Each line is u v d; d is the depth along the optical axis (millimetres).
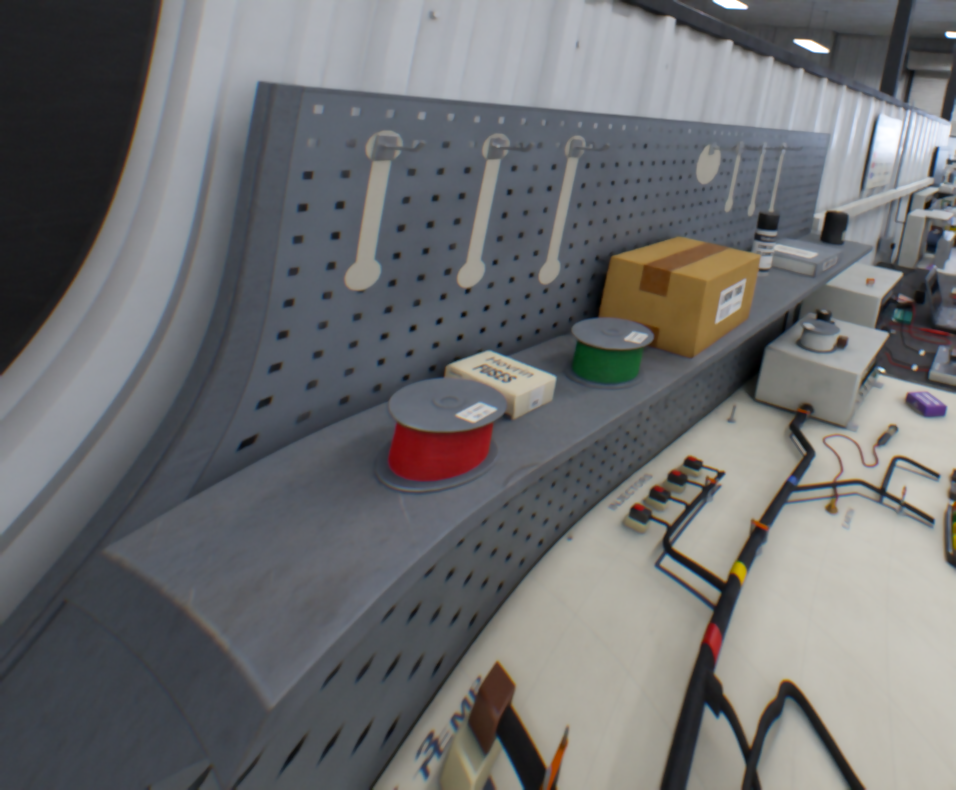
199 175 517
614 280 983
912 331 2463
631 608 958
